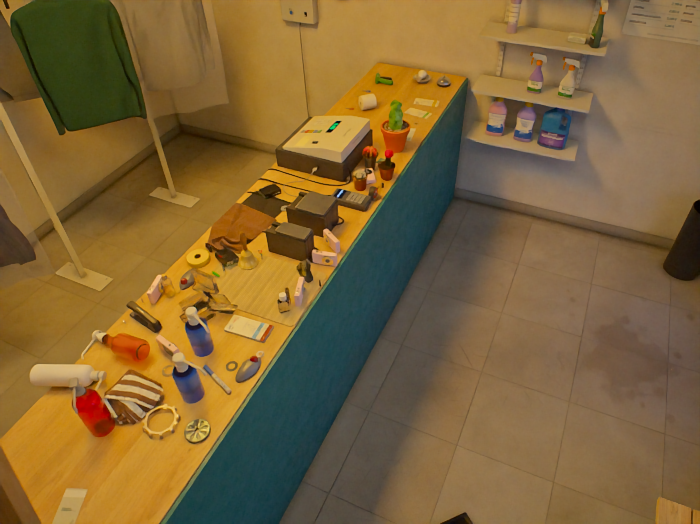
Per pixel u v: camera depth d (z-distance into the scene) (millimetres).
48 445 1551
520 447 2483
